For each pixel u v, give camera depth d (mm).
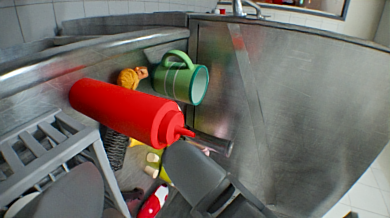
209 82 514
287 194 562
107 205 285
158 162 530
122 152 313
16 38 648
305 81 380
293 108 425
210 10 2590
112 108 182
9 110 154
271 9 2406
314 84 372
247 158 576
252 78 441
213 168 77
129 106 175
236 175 639
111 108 183
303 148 458
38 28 728
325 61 337
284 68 392
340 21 1987
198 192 73
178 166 80
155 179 542
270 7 2391
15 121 163
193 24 451
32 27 700
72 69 198
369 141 349
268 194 600
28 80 152
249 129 521
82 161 241
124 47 265
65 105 221
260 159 546
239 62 438
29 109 176
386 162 901
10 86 137
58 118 190
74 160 245
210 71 495
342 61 317
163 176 537
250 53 417
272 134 489
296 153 476
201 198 72
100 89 201
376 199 673
